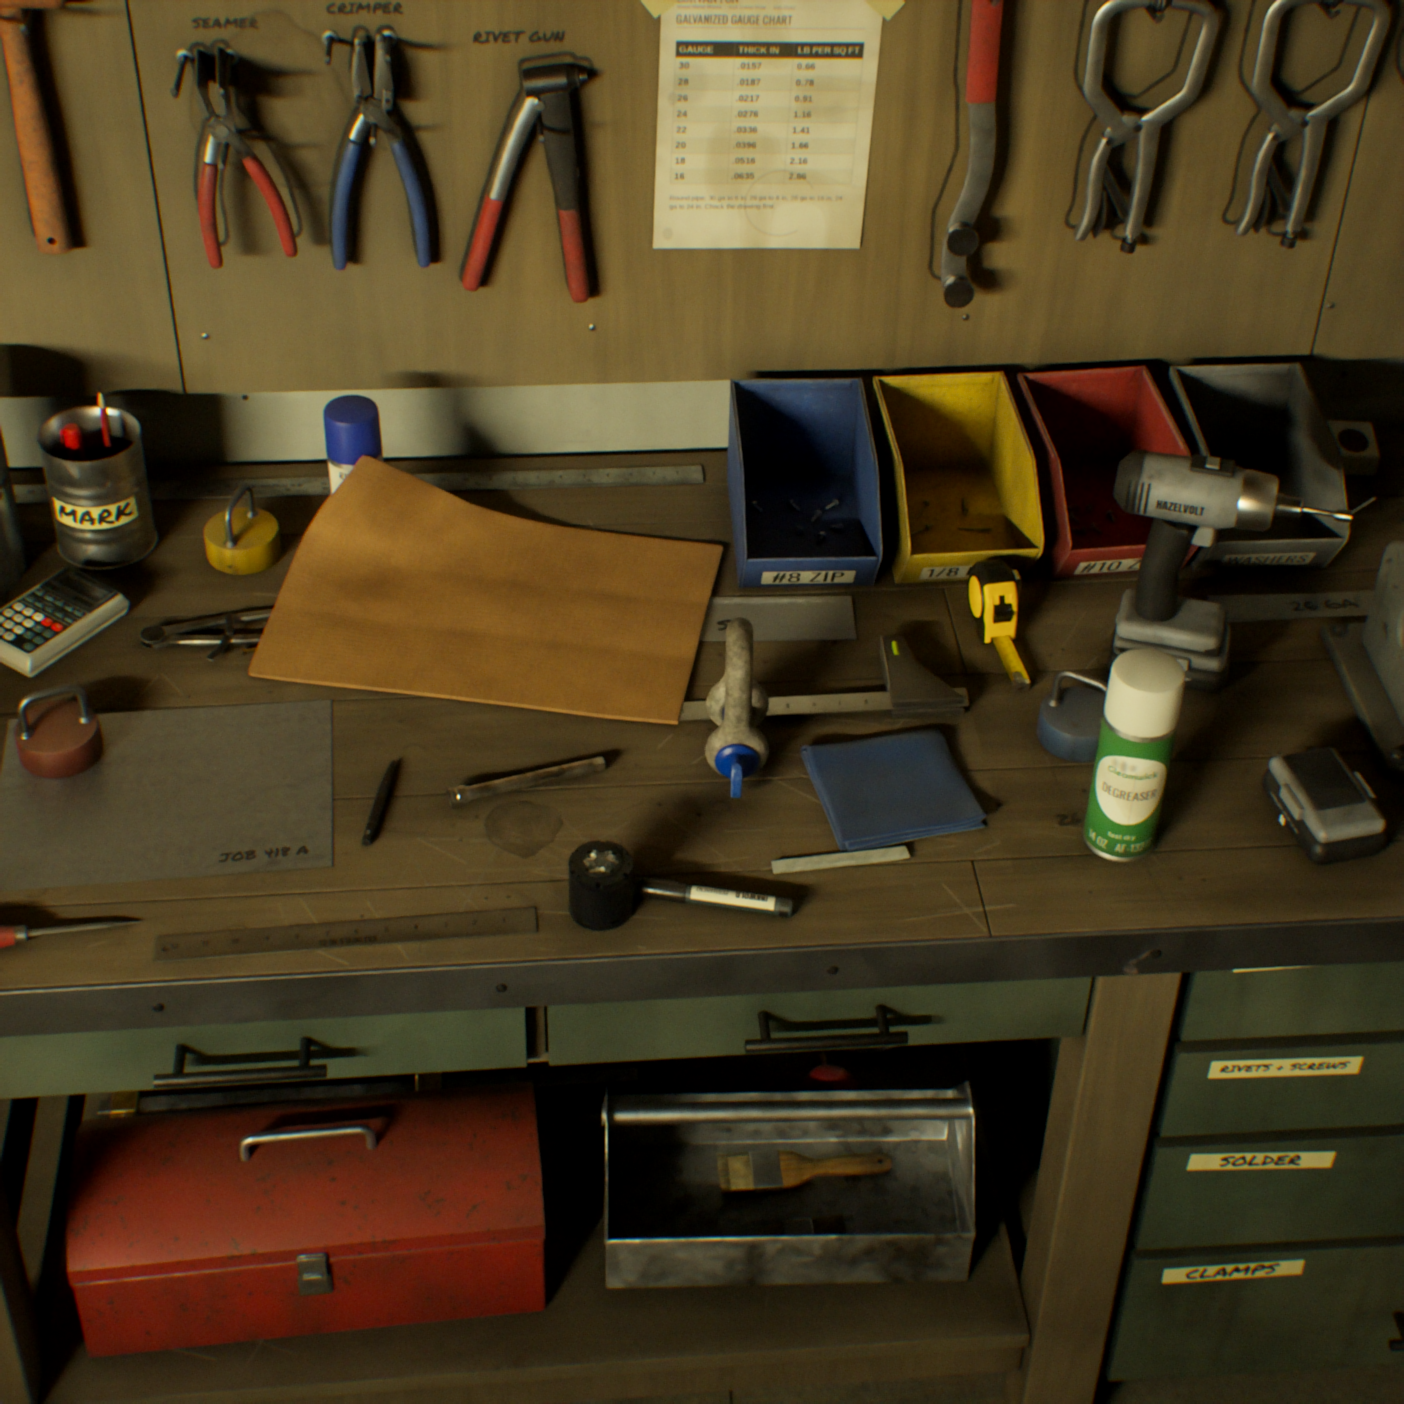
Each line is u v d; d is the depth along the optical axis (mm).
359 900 2106
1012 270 2530
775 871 2144
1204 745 2298
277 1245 2456
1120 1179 2406
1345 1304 2592
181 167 2365
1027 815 2215
